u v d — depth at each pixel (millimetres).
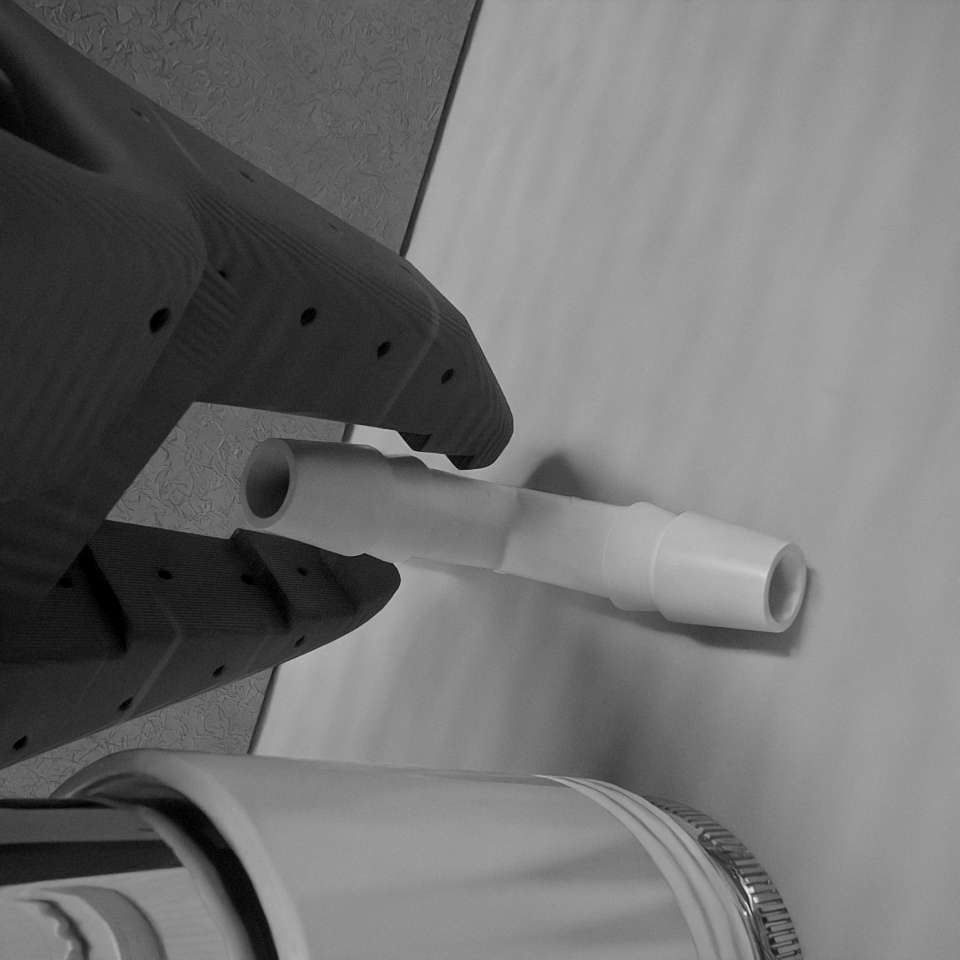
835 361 105
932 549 95
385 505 100
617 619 116
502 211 142
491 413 106
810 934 95
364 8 143
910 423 99
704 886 85
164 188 58
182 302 57
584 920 71
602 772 113
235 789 60
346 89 143
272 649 109
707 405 114
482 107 149
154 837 57
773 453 108
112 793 70
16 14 69
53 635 89
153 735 142
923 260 101
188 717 145
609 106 133
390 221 150
